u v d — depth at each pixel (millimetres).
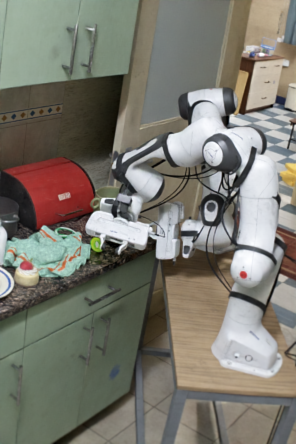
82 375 2367
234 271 1734
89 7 2153
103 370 2483
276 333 2057
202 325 2054
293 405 1768
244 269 1711
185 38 2946
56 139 2723
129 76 2684
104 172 3091
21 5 1910
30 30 1974
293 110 9013
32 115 2560
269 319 2137
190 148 1873
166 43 2837
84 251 2280
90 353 2360
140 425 2492
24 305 1920
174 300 2184
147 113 2893
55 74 2129
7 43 1916
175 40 2886
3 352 1939
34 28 1985
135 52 2648
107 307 2348
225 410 2842
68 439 2535
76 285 2108
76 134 2834
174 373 1831
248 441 2648
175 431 1798
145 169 2066
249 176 1733
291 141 7499
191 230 2162
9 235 2294
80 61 2207
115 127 3047
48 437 2320
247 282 1718
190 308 2147
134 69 2680
